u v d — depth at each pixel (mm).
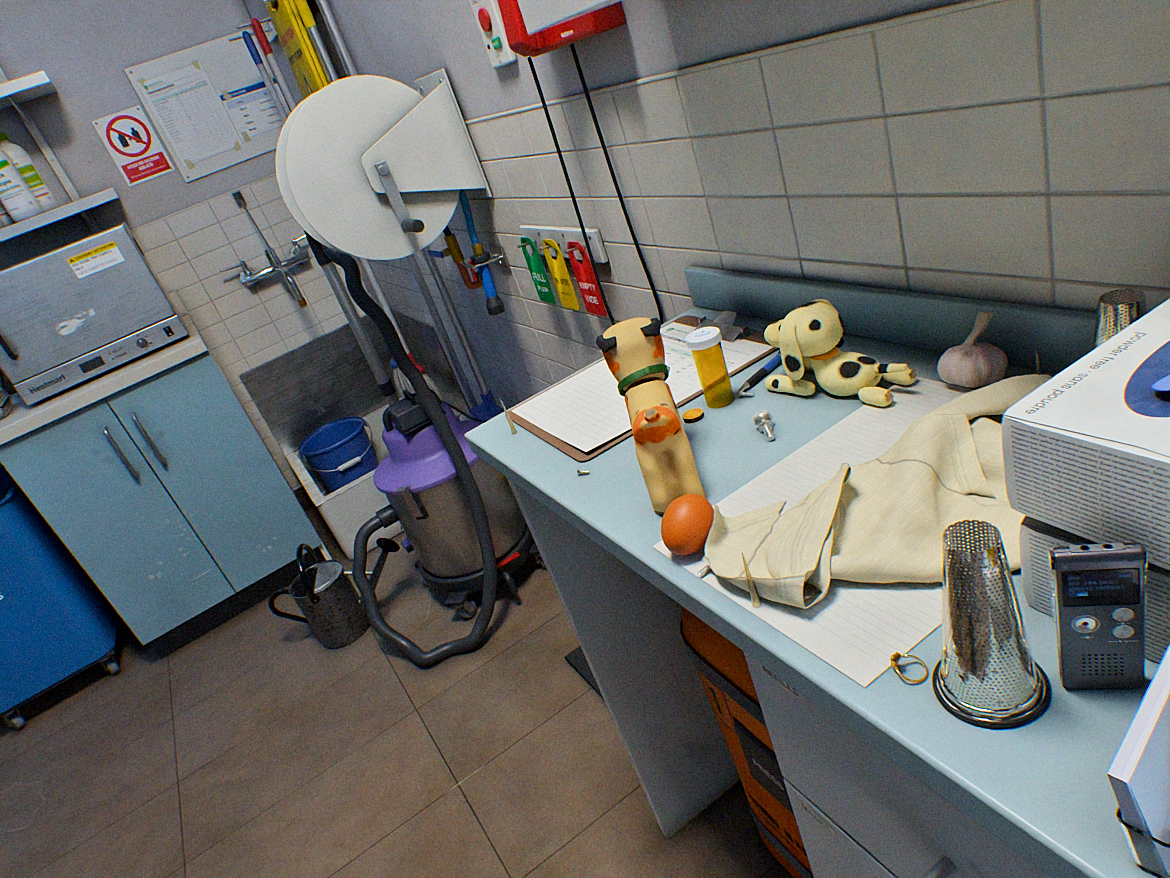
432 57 1573
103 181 2597
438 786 1717
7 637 2337
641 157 1125
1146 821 342
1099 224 631
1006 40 622
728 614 585
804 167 870
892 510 588
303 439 3126
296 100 2705
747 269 1046
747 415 835
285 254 2922
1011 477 456
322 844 1683
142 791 2028
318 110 1467
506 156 1501
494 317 2042
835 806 610
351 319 2148
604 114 1150
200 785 1975
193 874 1730
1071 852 371
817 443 742
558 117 1265
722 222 1041
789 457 738
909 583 551
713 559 630
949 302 775
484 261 1748
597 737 1689
